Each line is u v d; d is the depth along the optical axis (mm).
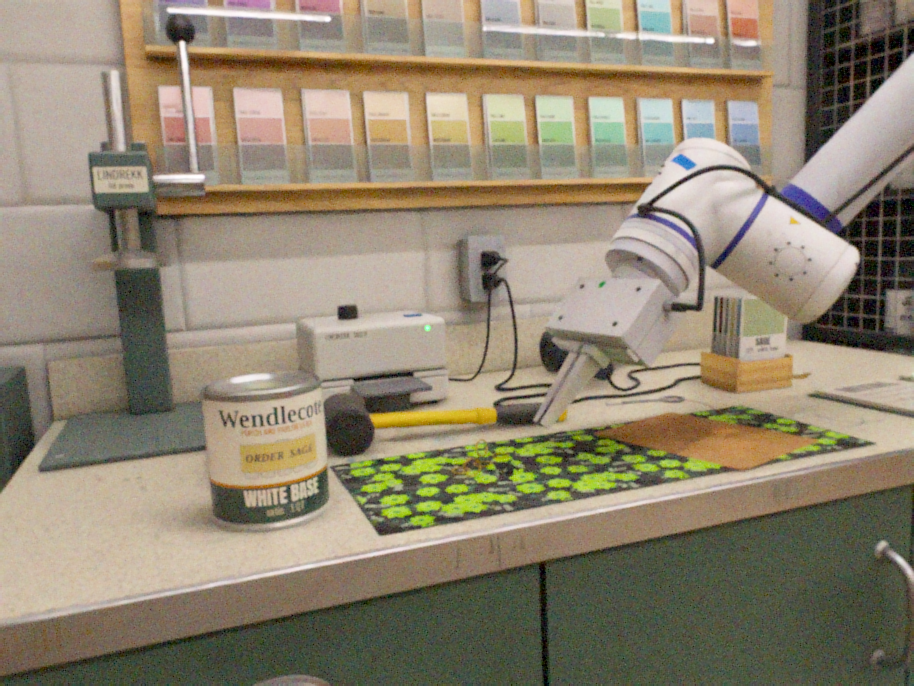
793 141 1563
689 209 798
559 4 1312
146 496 754
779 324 1106
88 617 522
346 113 1206
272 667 593
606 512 664
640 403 1061
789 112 1550
